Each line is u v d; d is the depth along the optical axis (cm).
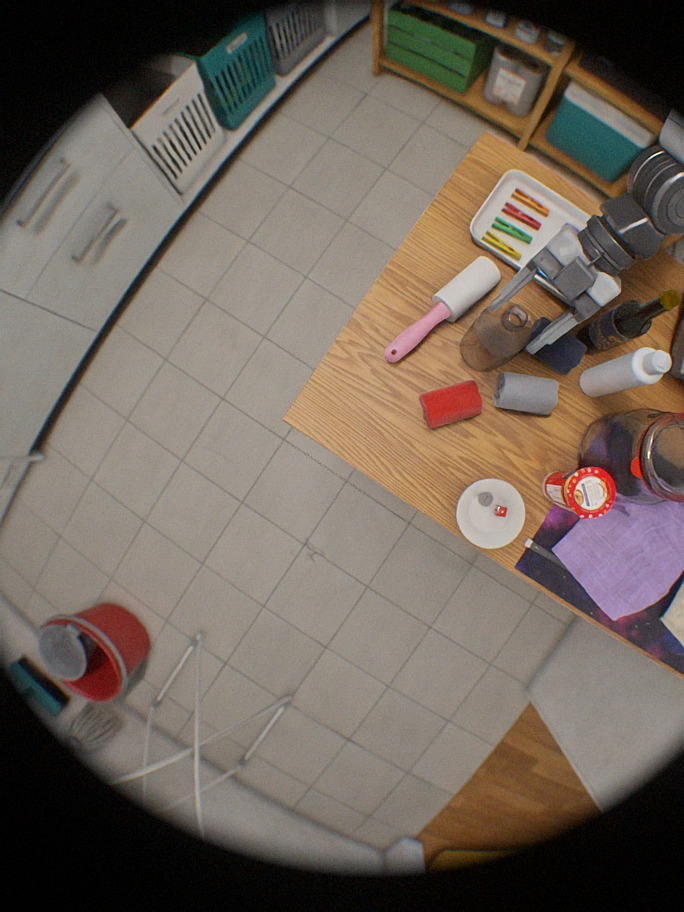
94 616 133.4
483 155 63.5
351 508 150.5
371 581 149.5
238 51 114.2
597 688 116.9
